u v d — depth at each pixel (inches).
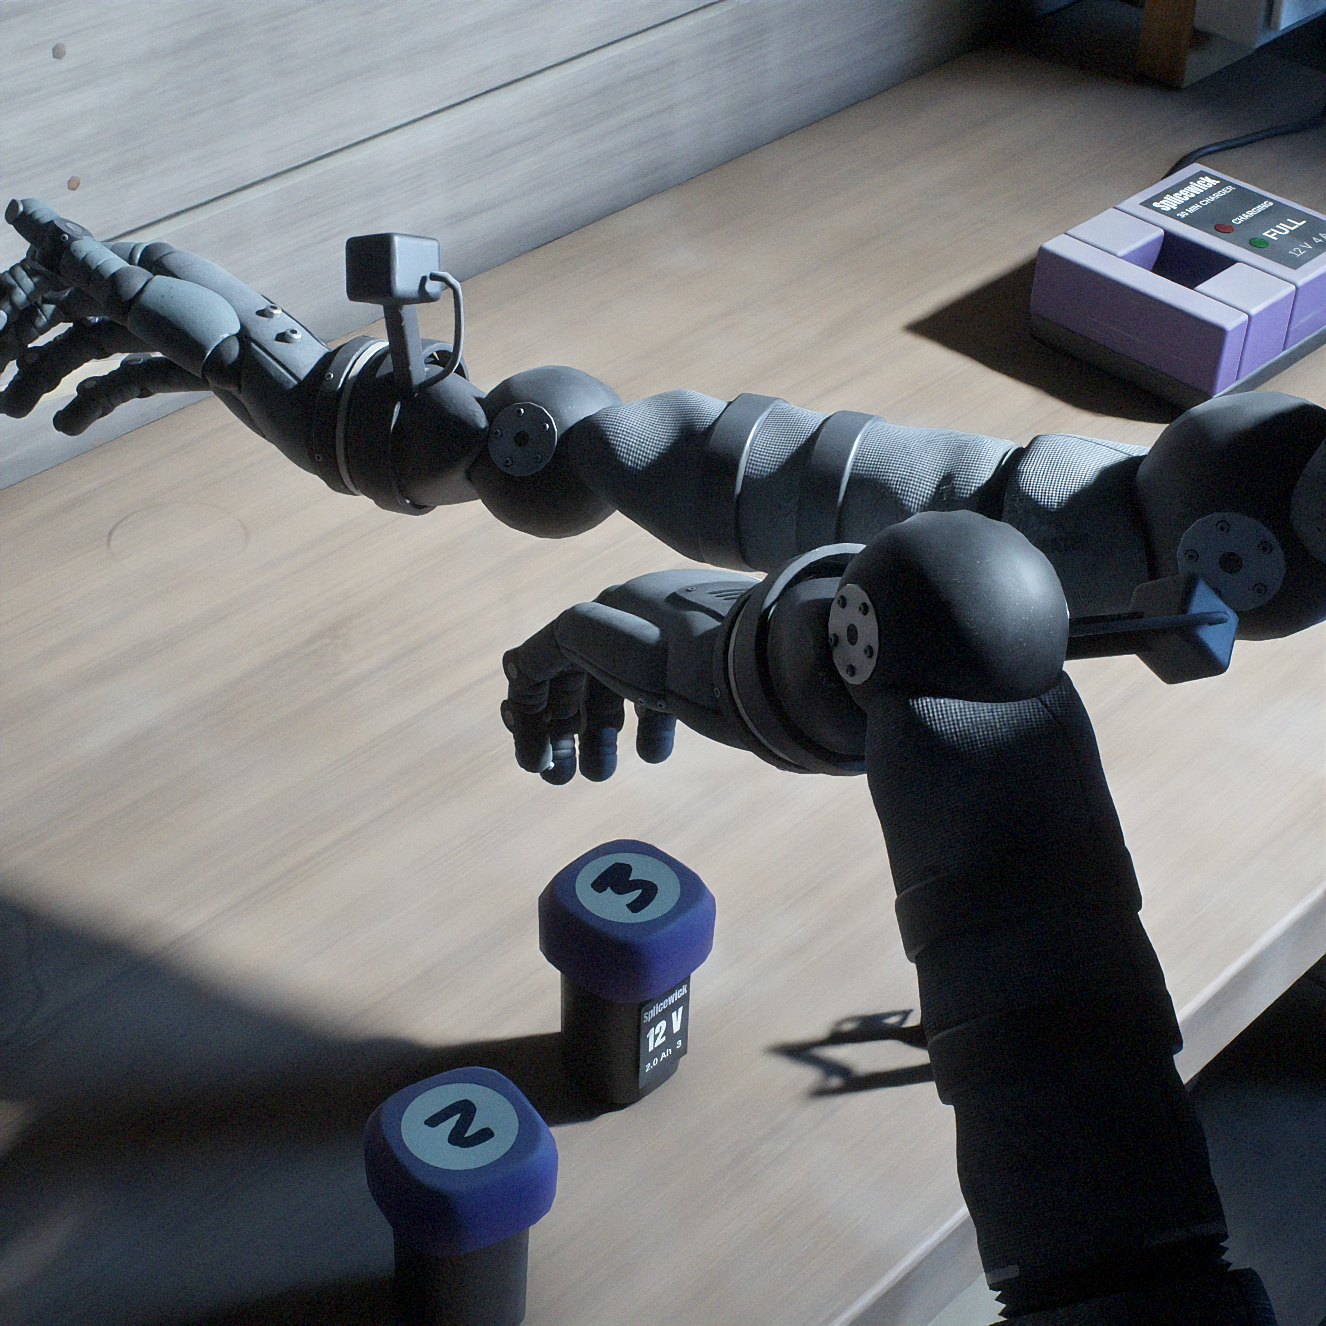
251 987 39.01
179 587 47.29
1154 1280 24.12
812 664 27.33
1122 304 53.32
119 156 48.64
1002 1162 24.75
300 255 53.34
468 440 36.42
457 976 39.38
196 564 47.91
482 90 55.32
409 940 39.98
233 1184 35.87
